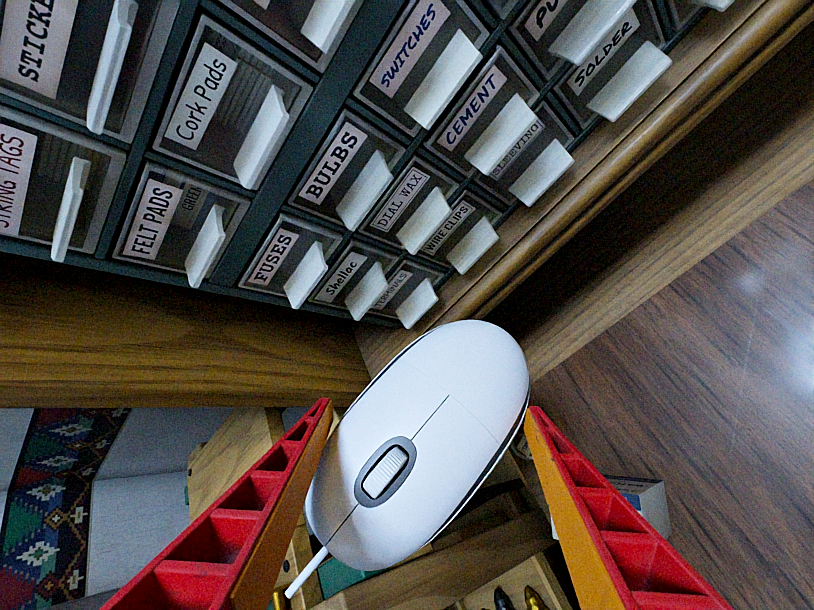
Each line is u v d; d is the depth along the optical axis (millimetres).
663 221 352
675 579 89
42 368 175
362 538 136
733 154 324
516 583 612
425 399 146
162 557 88
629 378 350
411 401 147
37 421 620
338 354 311
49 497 762
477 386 148
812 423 268
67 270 213
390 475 136
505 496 991
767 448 282
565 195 226
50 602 675
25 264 201
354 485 140
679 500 312
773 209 300
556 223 229
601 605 87
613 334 365
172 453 859
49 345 183
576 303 395
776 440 279
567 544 108
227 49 169
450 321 271
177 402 219
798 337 280
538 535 384
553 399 395
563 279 408
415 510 137
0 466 670
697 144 343
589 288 388
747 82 325
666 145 210
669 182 354
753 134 317
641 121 203
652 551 94
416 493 137
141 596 83
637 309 355
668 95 196
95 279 220
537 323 421
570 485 112
